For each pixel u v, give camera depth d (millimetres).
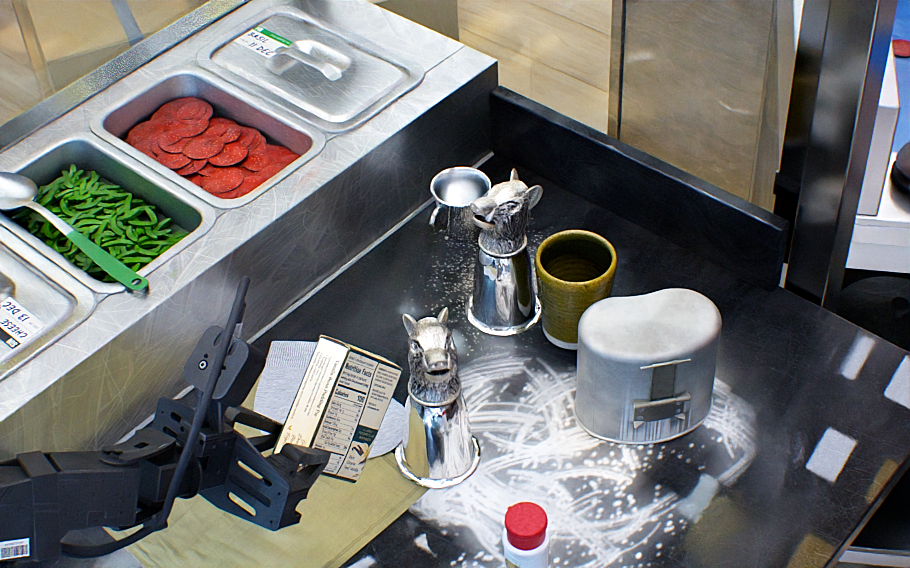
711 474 1315
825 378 1397
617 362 1269
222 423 1004
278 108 1557
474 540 1272
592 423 1345
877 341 1431
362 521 1292
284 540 1279
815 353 1423
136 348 1335
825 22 1284
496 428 1369
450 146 1612
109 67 1629
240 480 1047
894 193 1634
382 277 1536
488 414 1382
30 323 1315
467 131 1626
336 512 1301
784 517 1273
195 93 1630
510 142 1650
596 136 1551
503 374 1422
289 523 1016
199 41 1667
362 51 1635
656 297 1317
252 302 1449
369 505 1305
